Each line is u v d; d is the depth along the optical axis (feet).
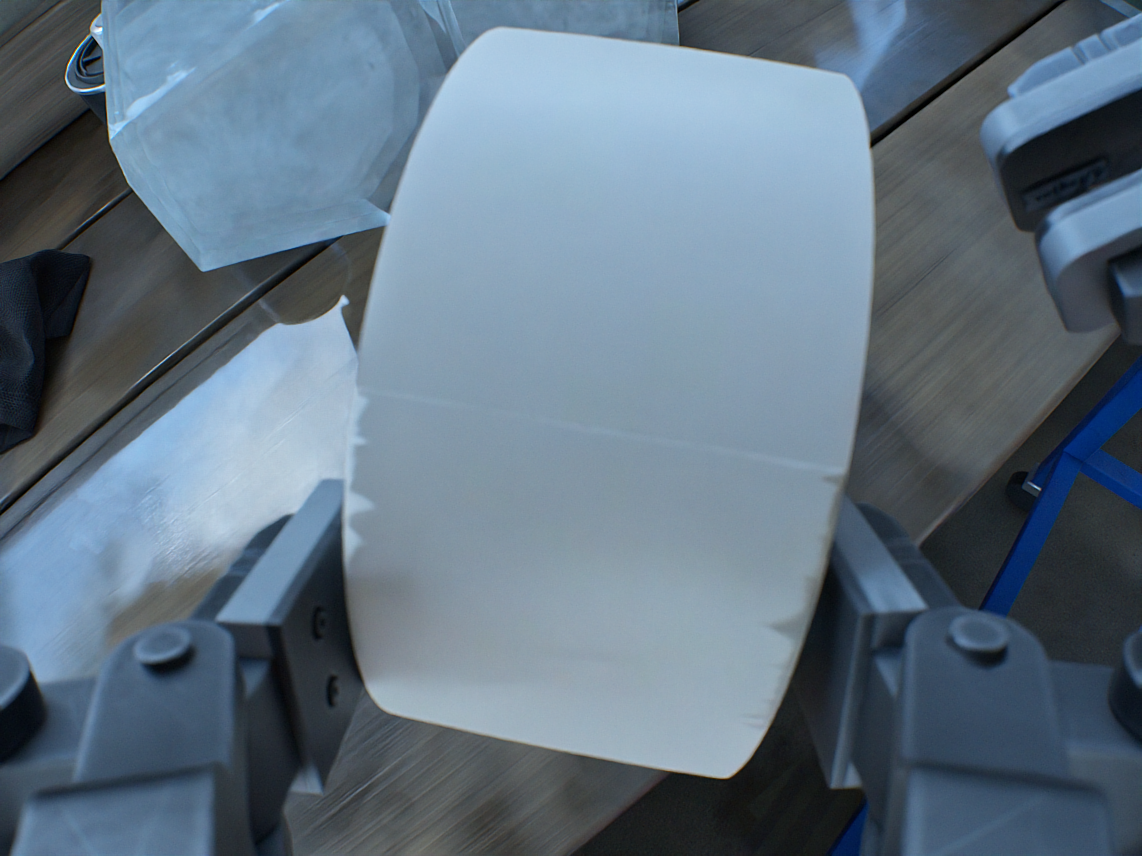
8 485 1.318
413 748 1.008
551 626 0.257
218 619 0.225
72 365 1.415
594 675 0.266
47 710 0.197
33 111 1.697
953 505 1.031
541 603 0.254
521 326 0.240
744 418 0.233
